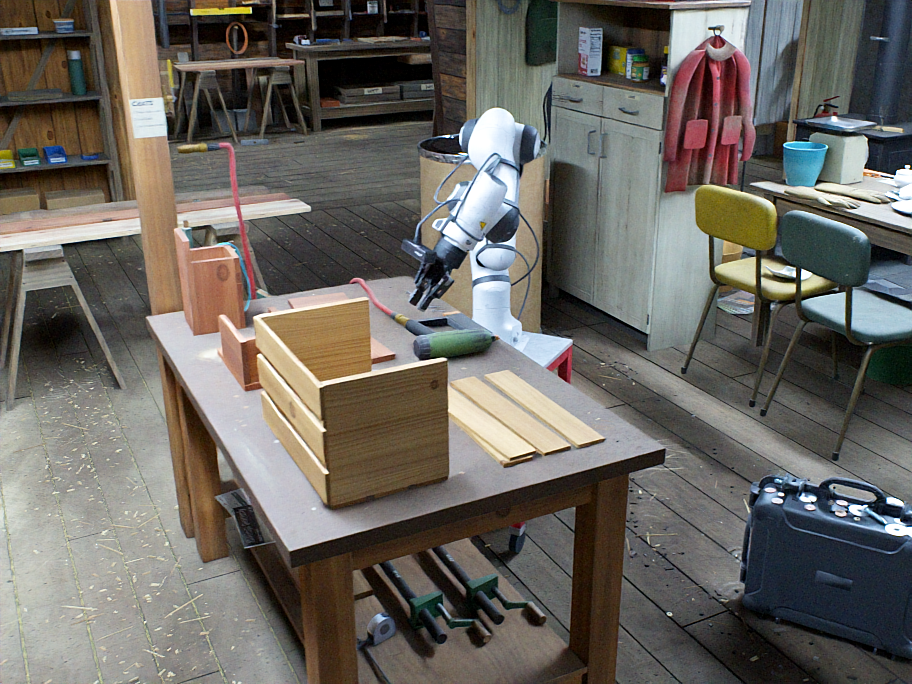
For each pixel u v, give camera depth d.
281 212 4.166
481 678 2.135
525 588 2.797
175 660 2.525
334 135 9.811
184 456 2.949
